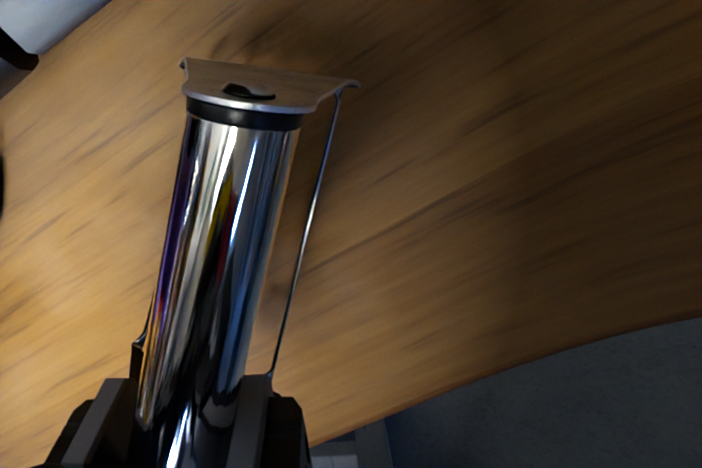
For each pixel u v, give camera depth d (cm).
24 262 28.0
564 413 100.7
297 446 13.6
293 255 23.9
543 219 21.0
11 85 22.1
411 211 22.2
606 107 19.8
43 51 21.7
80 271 27.1
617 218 20.4
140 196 25.4
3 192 27.5
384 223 22.6
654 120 19.6
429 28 20.8
